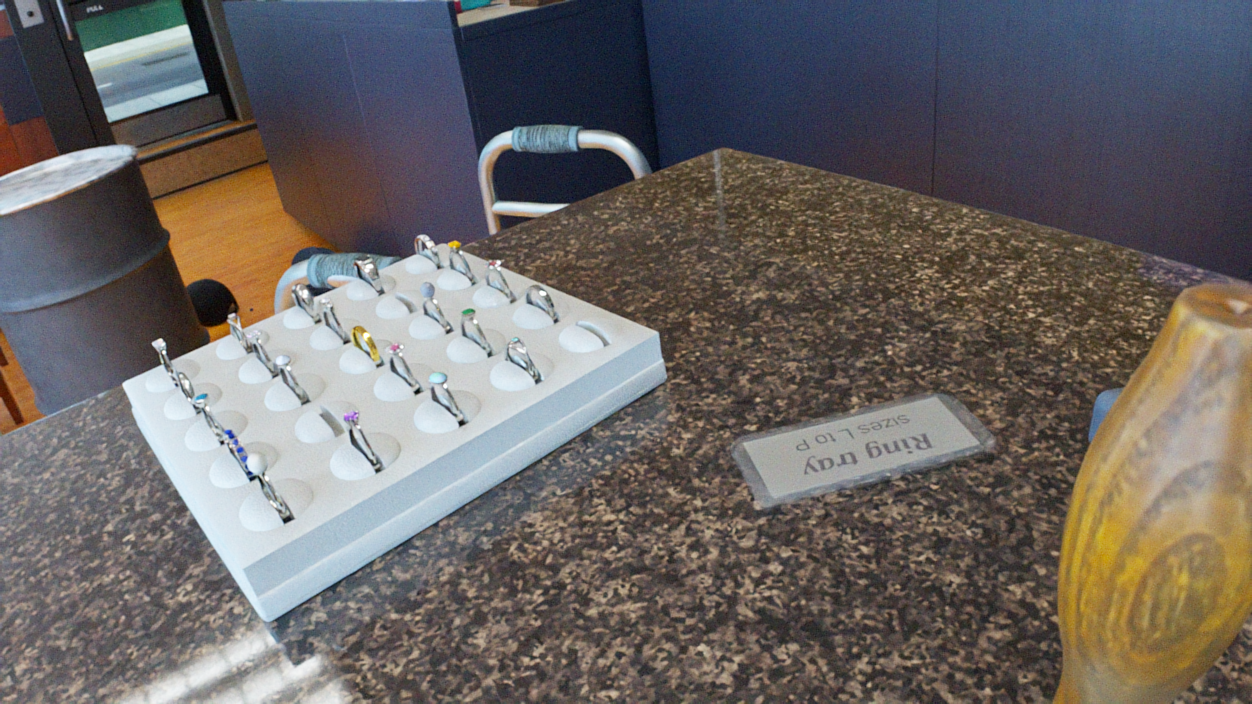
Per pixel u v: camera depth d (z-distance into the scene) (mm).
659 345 368
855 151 1569
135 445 385
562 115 1877
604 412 355
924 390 345
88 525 333
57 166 1992
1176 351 82
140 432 395
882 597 253
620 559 283
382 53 1972
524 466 333
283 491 286
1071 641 102
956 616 242
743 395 360
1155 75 1072
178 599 289
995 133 1317
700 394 365
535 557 289
